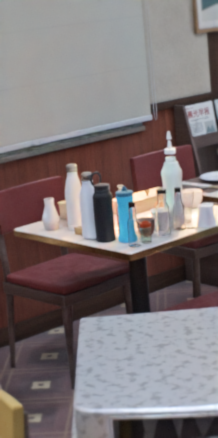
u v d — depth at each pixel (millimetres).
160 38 5596
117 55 5364
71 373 4500
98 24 5253
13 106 4958
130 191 3894
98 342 2261
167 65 5655
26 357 4941
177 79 5719
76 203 4138
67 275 4568
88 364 2139
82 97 5239
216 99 5949
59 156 5224
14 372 4763
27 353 4993
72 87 5188
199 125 5800
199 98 5833
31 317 5224
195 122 5781
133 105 5479
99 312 5506
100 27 5265
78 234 4099
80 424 1936
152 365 2104
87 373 2091
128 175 5556
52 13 5050
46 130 5110
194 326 2308
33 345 5095
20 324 5172
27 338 5201
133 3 5398
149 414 1895
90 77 5258
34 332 5232
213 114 5877
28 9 4950
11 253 5092
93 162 5380
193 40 5768
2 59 4883
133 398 1949
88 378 2064
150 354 2165
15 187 4721
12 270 5109
